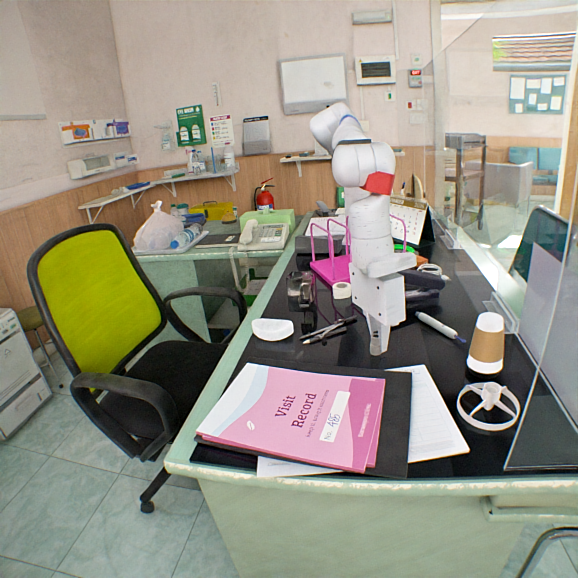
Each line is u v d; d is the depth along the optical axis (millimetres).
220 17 2513
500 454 431
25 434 1494
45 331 2136
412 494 429
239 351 758
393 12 2286
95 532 1050
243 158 2969
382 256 589
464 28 4218
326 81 2560
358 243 599
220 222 1931
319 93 2607
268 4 2420
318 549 607
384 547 571
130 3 2551
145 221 3357
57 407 1679
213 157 2790
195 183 3135
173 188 3178
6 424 1436
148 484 1247
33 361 1630
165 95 2853
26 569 942
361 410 527
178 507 1151
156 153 3086
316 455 457
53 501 1161
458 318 774
